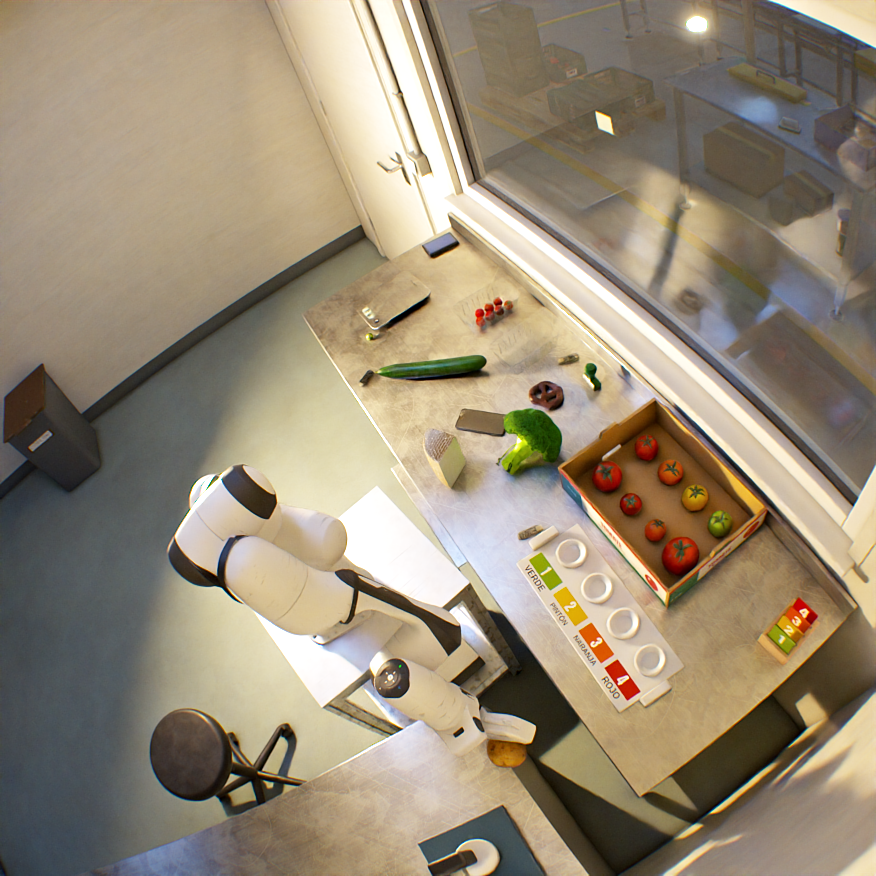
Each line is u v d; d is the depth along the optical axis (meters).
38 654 2.742
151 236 3.098
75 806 2.203
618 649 1.323
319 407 3.163
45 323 3.021
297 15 2.241
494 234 1.897
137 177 2.821
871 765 0.576
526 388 1.778
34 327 2.989
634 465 1.564
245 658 2.505
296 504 2.877
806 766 1.034
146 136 2.694
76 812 2.183
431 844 1.140
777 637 1.168
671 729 1.198
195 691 2.462
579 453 1.516
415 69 1.661
